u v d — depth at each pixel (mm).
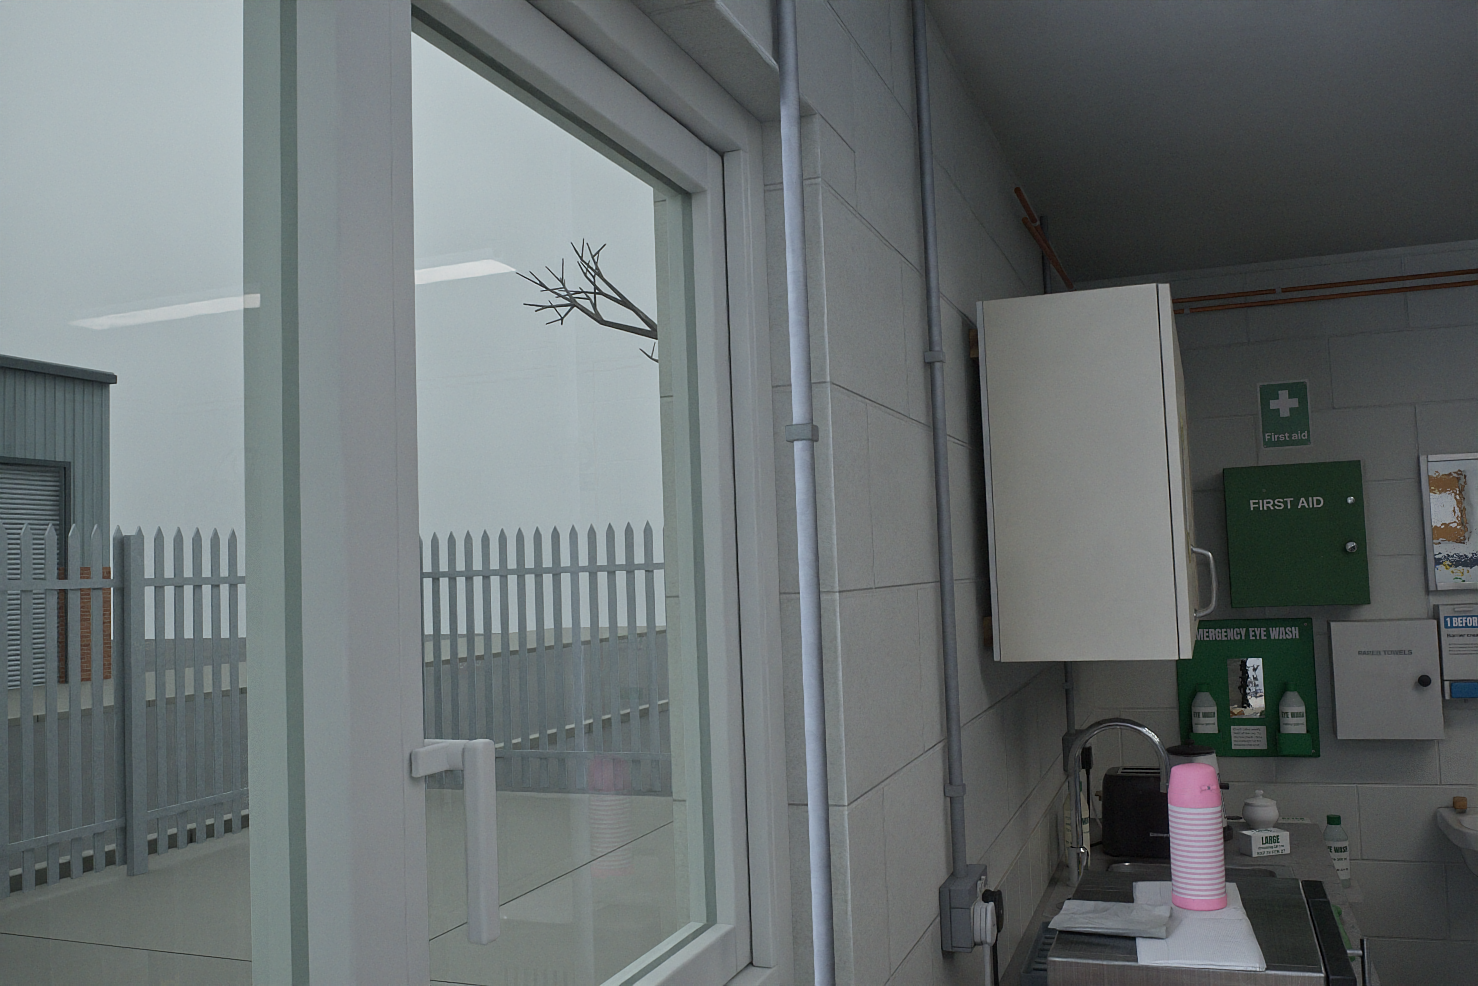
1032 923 2410
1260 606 3663
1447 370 3649
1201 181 2991
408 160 752
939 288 1948
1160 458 1973
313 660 678
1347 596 3580
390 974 689
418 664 733
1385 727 3543
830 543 1332
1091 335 2021
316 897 670
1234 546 3696
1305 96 2447
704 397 1280
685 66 1181
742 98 1310
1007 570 2050
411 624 729
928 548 1760
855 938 1312
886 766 1473
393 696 707
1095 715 3956
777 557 1347
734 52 1193
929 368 1840
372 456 702
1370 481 3709
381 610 702
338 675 672
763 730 1279
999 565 2055
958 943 1683
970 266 2232
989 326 2080
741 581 1295
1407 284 3699
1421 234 3562
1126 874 1881
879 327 1566
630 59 1079
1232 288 3875
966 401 2112
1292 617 3767
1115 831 2917
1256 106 2495
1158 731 3887
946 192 2055
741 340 1308
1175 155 2790
